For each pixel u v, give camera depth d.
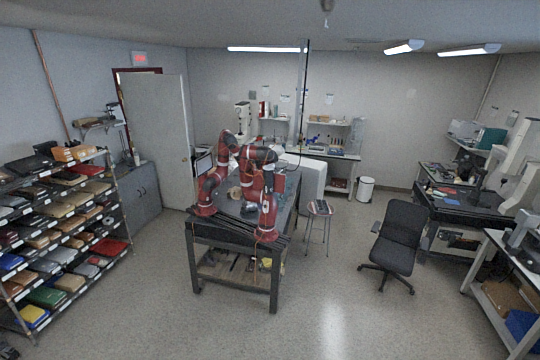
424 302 2.680
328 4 0.884
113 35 2.800
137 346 2.183
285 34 2.134
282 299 2.660
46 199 2.065
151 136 3.691
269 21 1.481
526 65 3.217
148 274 2.913
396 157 4.750
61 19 1.685
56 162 2.123
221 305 2.573
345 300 2.673
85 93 3.025
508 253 2.157
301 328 2.376
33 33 2.402
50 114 2.675
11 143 2.376
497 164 3.501
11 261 1.926
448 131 4.125
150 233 3.596
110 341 2.214
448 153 4.494
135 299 2.607
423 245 2.630
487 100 3.918
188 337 2.267
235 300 2.632
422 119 4.373
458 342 2.300
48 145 2.293
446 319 2.507
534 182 2.486
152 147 3.771
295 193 2.866
